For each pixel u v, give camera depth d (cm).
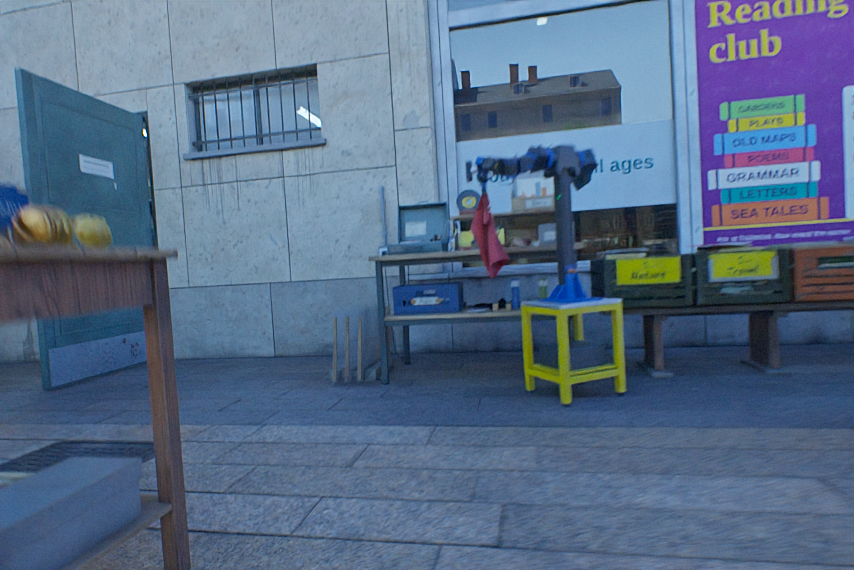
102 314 365.9
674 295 253.7
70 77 430.9
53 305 86.1
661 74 696.9
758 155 352.9
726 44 353.4
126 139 398.7
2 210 108.3
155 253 106.7
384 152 380.1
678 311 257.8
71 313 89.5
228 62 401.5
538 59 727.9
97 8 422.5
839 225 345.3
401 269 339.2
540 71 728.2
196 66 407.2
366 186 384.2
